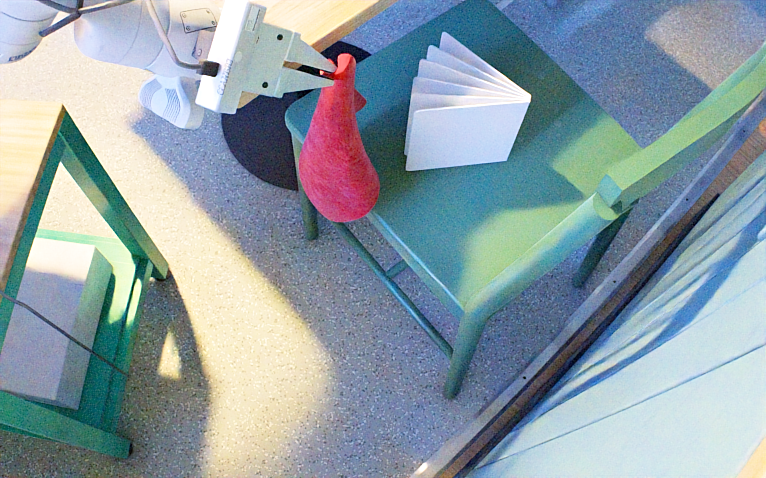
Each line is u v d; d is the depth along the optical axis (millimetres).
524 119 998
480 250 902
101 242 1216
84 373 1097
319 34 695
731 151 1528
